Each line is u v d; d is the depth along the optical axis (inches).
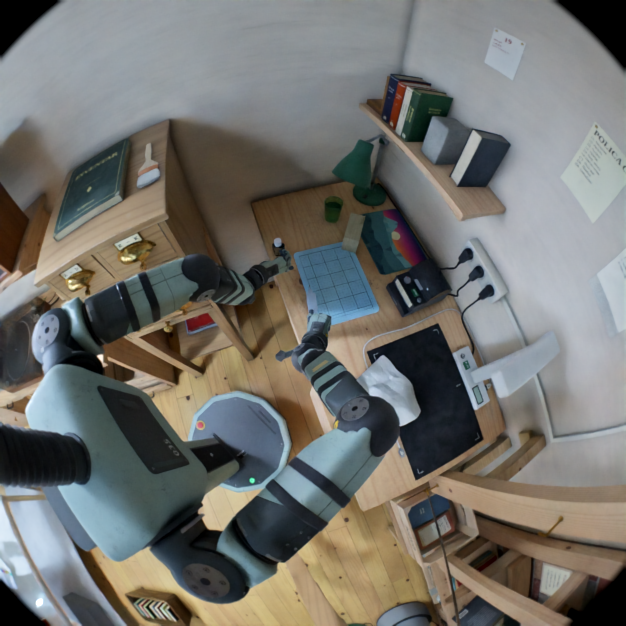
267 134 32.67
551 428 21.40
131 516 7.83
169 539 8.27
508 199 21.84
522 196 19.75
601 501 4.99
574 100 6.94
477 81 16.37
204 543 9.15
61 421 8.97
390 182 43.56
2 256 14.65
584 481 13.96
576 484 15.29
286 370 63.67
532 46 6.36
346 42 20.69
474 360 33.65
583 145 9.22
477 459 29.89
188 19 12.11
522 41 6.84
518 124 15.35
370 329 35.90
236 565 8.50
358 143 29.03
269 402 57.16
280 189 43.88
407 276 35.38
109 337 14.73
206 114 26.17
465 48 14.00
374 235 41.23
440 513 36.54
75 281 18.88
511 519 14.64
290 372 63.52
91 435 9.24
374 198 43.24
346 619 37.62
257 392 61.67
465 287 34.72
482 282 28.81
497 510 17.04
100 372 14.70
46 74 6.99
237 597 7.39
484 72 14.57
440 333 35.70
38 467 5.03
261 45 19.14
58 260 16.67
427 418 31.61
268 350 65.26
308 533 10.29
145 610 27.62
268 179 40.87
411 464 29.51
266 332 66.82
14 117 7.96
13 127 9.03
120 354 39.25
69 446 7.63
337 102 30.32
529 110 12.92
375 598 40.89
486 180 22.50
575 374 17.90
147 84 18.28
